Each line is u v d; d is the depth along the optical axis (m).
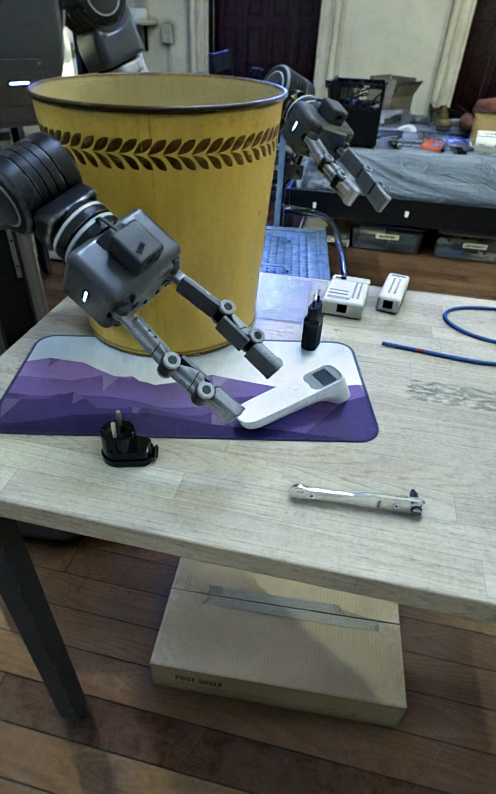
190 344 0.697
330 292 0.823
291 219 2.935
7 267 1.155
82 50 0.923
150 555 1.320
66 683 0.908
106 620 1.177
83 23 0.868
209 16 3.745
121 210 0.570
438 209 2.726
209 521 0.487
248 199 0.607
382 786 0.937
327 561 0.455
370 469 0.548
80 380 0.659
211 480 0.529
